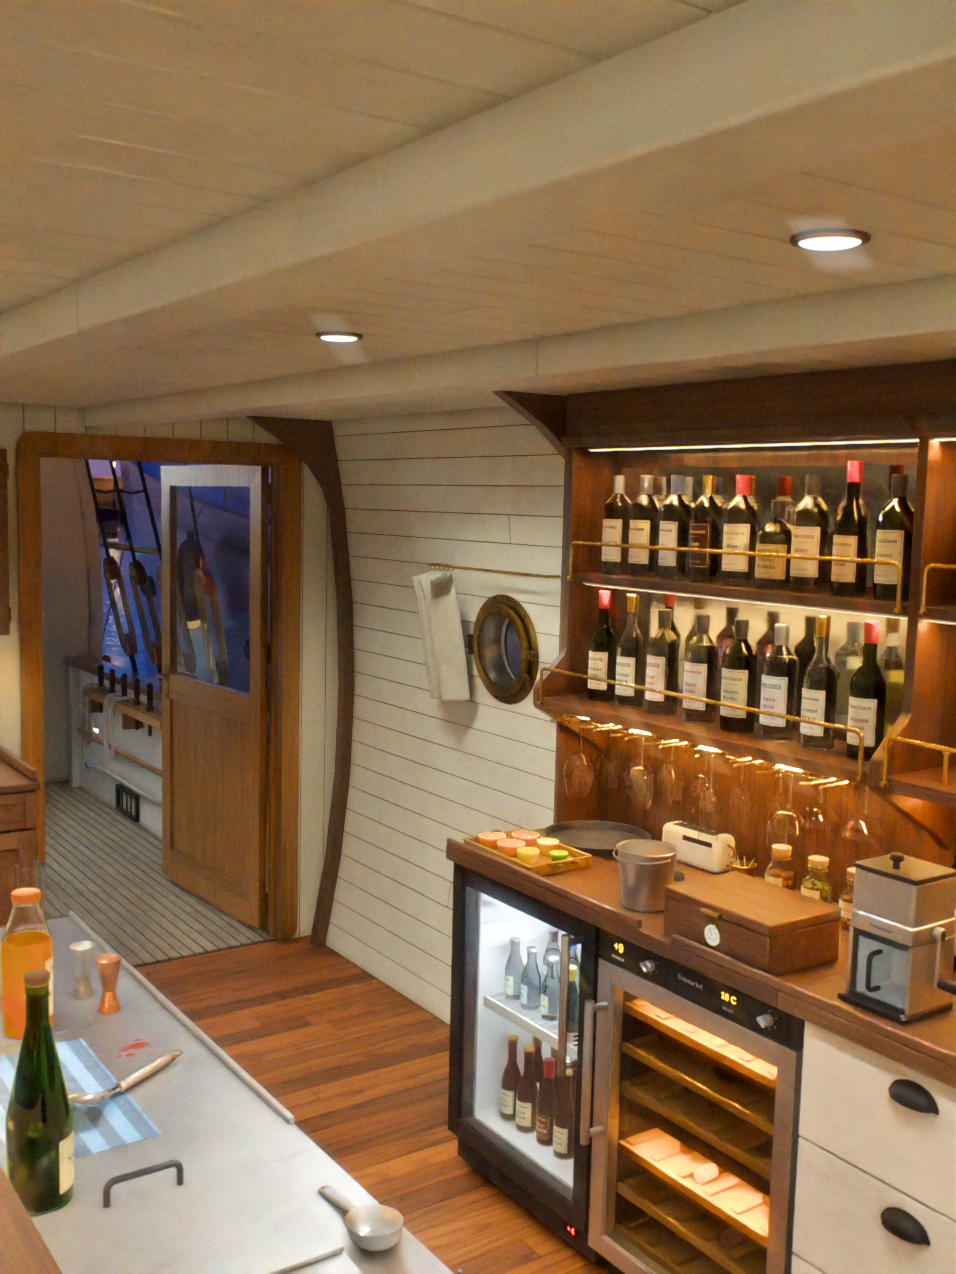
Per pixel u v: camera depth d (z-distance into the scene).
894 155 1.070
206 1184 1.685
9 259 1.654
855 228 1.350
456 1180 3.406
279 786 5.144
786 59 0.728
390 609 4.836
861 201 1.231
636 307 1.925
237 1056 4.126
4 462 4.106
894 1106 2.222
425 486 4.481
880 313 1.689
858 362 2.567
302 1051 4.175
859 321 1.717
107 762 7.401
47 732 7.892
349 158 1.122
